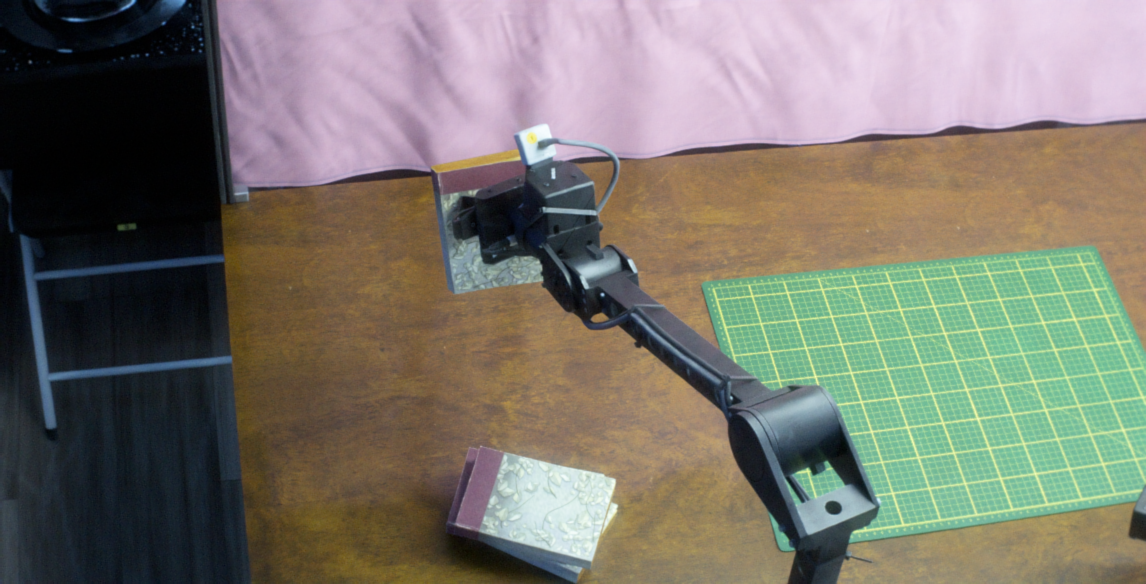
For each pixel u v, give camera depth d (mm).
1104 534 2304
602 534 2242
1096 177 2751
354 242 2562
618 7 2499
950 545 2281
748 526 2285
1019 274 2599
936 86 2715
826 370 2458
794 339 2491
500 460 2233
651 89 2610
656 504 2299
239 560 3053
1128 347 2519
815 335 2498
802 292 2549
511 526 2194
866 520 1632
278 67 2461
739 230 2624
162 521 3094
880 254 2611
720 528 2280
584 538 2186
